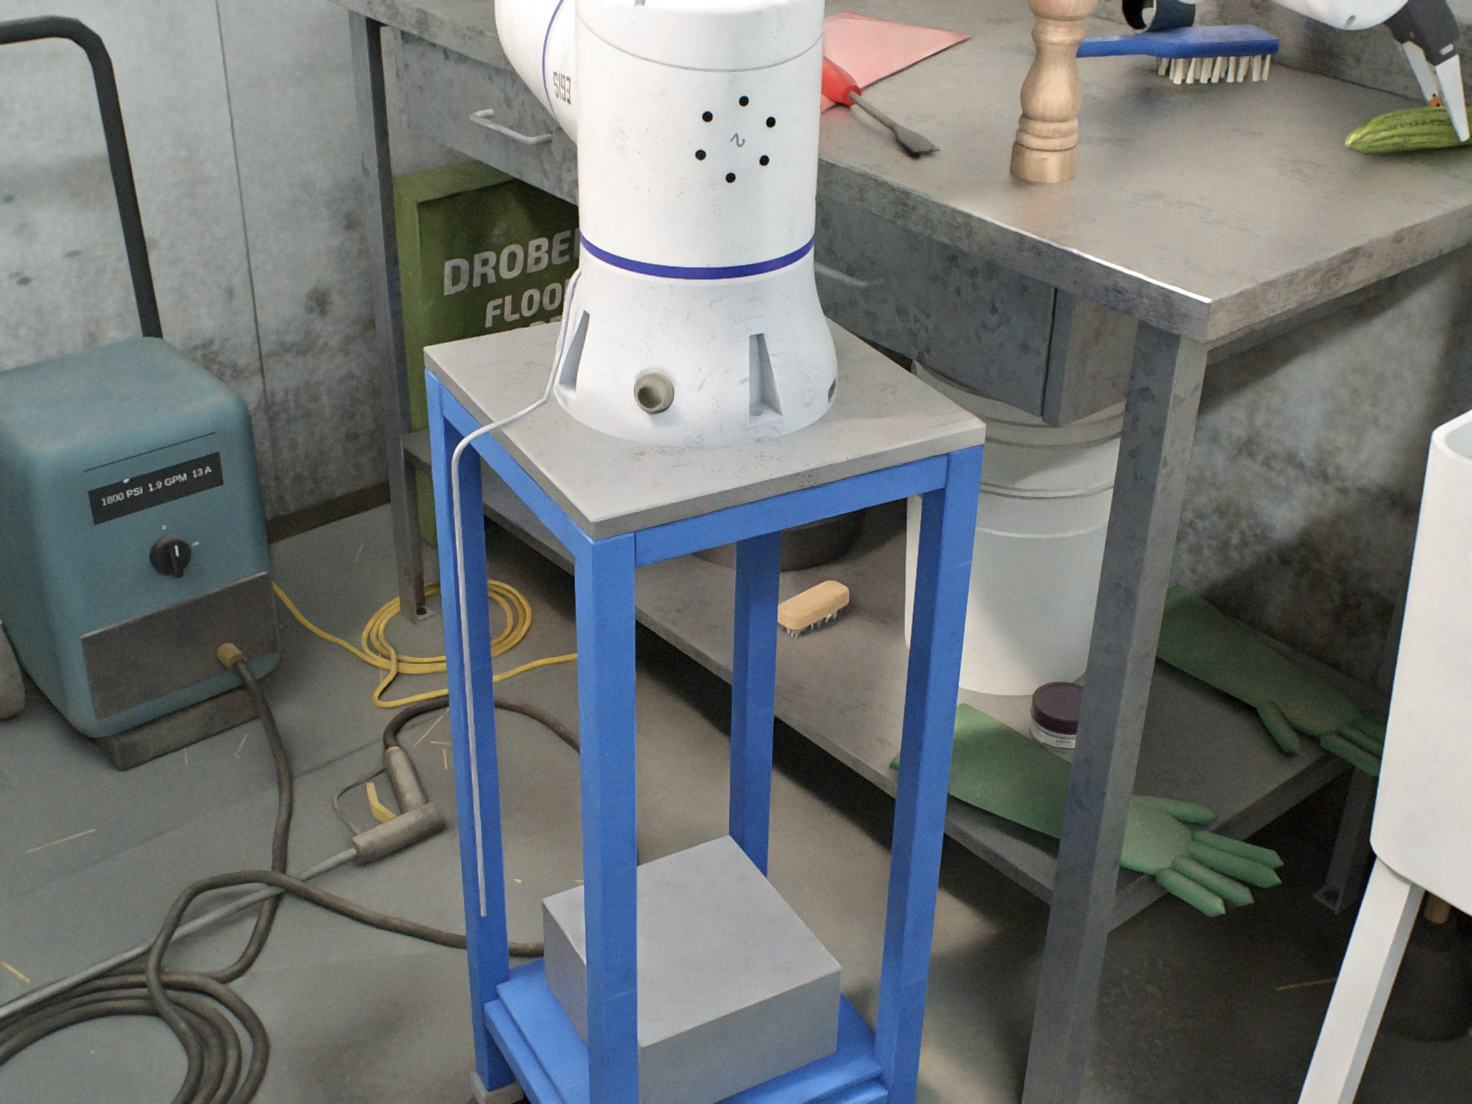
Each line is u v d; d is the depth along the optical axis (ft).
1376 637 6.416
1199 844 5.438
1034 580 5.946
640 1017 4.660
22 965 6.229
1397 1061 6.001
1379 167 4.946
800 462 3.760
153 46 7.390
